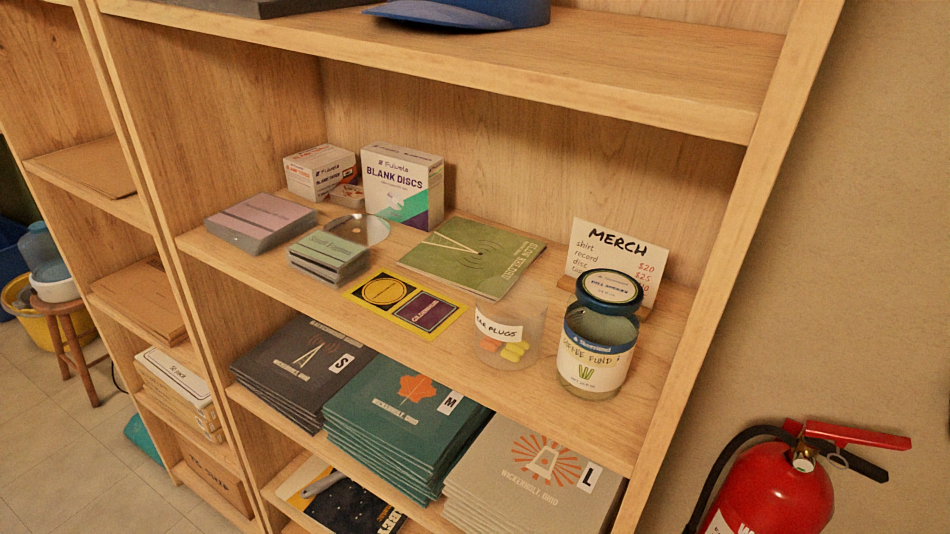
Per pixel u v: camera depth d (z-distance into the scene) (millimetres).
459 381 622
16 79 1045
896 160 613
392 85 933
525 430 874
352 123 1031
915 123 587
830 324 743
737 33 582
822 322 748
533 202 888
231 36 553
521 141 845
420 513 863
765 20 597
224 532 1651
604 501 771
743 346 832
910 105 582
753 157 333
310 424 979
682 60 446
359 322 702
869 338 723
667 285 803
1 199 2591
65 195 1192
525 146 846
